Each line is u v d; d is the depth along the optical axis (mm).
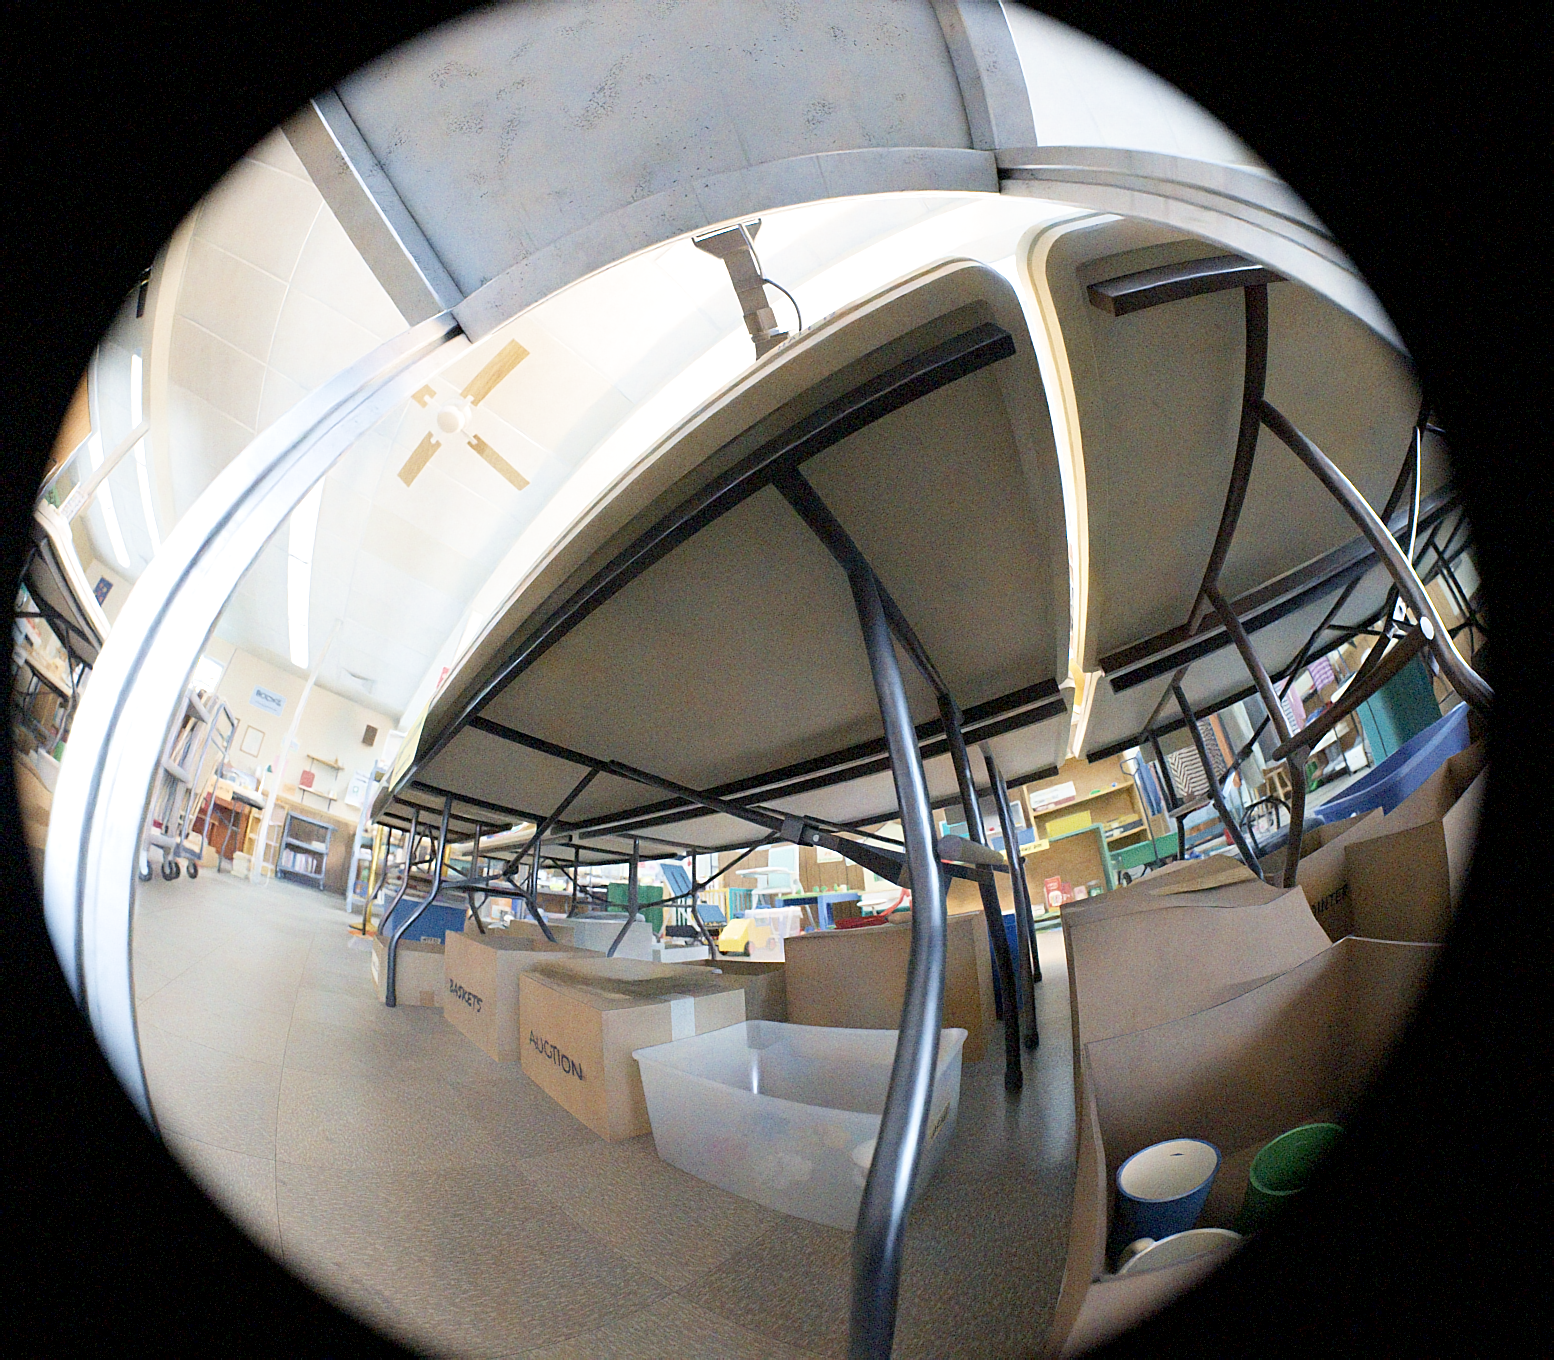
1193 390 191
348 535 2230
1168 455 265
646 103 81
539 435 1983
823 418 260
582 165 118
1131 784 2343
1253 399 140
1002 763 1146
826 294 1308
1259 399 134
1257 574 383
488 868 2517
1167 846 1476
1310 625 485
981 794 1317
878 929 821
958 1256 108
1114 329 176
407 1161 173
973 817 529
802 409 286
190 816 859
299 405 91
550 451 2097
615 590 391
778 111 94
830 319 223
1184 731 948
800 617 521
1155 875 585
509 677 513
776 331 463
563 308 1369
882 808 1514
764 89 76
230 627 2629
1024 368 221
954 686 698
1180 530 349
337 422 116
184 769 752
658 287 1358
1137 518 348
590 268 175
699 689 666
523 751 871
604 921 1558
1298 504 235
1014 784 1254
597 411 1918
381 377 140
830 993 769
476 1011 660
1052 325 190
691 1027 549
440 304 166
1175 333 152
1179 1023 164
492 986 656
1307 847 364
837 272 1210
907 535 404
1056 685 640
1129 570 427
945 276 172
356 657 3586
